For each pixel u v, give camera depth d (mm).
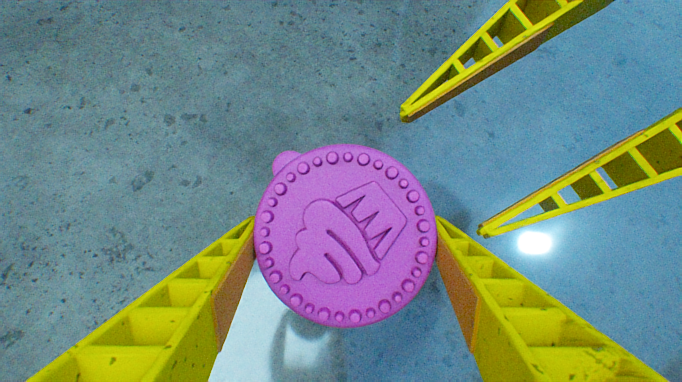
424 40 476
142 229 353
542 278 367
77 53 425
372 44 466
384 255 131
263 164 390
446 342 336
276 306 336
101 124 392
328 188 132
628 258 382
